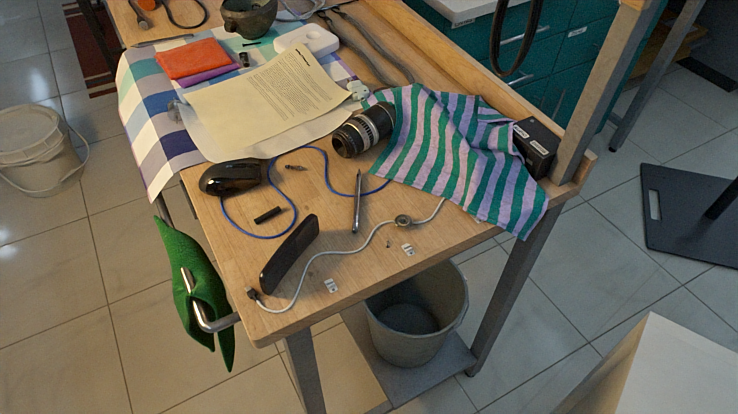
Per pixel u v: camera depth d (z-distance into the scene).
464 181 0.768
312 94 0.954
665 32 2.346
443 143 0.797
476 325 1.583
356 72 1.006
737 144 2.151
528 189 0.773
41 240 1.818
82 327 1.585
